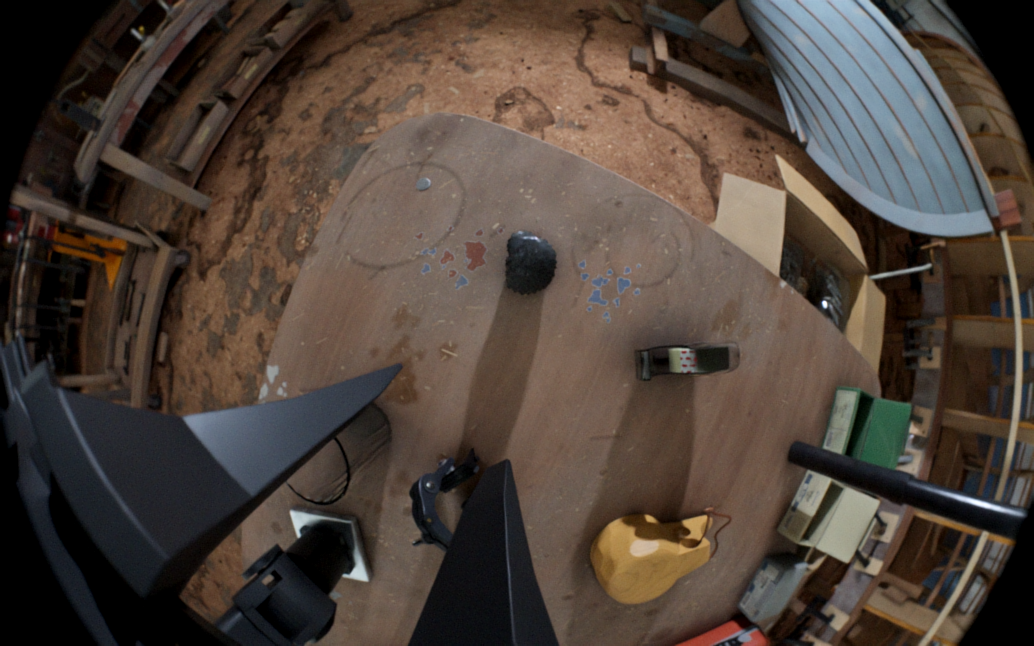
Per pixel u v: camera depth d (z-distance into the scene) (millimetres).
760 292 300
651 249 292
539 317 281
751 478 292
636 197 293
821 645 387
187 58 919
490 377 277
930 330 542
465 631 51
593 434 281
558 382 280
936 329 507
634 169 1095
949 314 462
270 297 979
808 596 1108
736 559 287
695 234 296
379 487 265
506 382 277
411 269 275
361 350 269
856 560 504
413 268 275
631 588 217
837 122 525
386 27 1052
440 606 61
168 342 915
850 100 413
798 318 304
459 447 272
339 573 212
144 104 800
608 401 283
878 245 1191
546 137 1076
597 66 1099
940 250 507
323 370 266
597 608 273
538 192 286
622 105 1108
